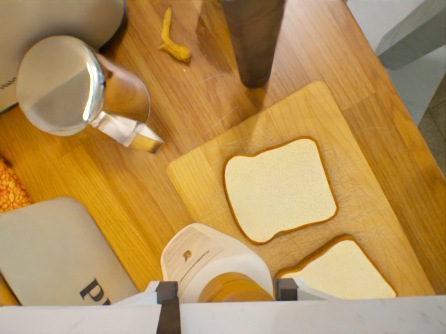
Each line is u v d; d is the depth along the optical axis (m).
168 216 0.367
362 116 0.330
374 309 0.107
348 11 0.320
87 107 0.255
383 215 0.323
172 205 0.365
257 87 0.333
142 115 0.338
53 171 0.376
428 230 0.337
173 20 0.340
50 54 0.258
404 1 1.115
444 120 1.158
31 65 0.261
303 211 0.318
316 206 0.316
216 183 0.338
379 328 0.095
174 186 0.344
